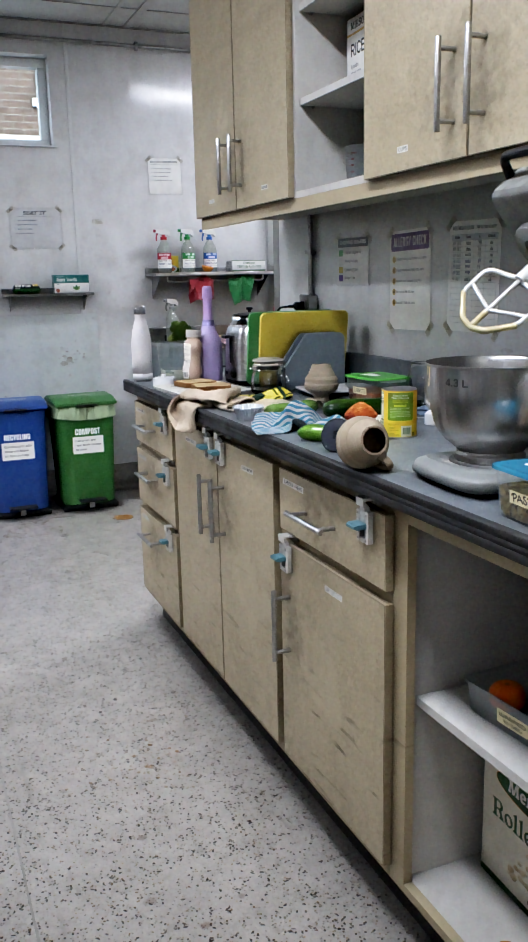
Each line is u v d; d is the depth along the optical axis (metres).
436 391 1.364
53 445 4.972
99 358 5.195
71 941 1.684
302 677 1.933
